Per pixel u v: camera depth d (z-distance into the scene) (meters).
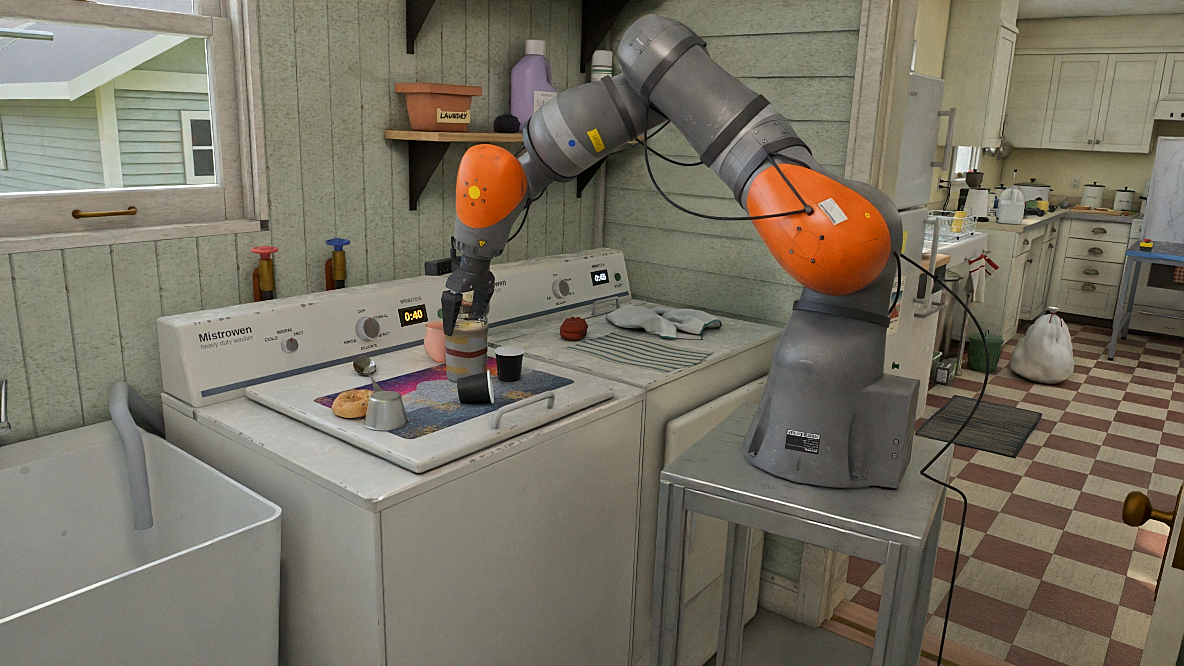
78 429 1.497
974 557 2.835
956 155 5.865
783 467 1.211
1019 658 2.284
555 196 2.475
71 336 1.475
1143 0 5.522
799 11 2.125
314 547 1.263
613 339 2.032
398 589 1.203
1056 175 6.945
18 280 1.391
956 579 2.689
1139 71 6.186
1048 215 6.032
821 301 1.250
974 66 5.172
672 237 2.501
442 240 2.147
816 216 1.106
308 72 1.755
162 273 1.586
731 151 1.228
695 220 2.435
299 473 1.252
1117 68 6.272
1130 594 2.625
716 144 1.236
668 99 1.253
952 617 2.474
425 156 1.982
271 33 1.672
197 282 1.645
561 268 2.275
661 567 1.262
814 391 1.192
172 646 1.109
